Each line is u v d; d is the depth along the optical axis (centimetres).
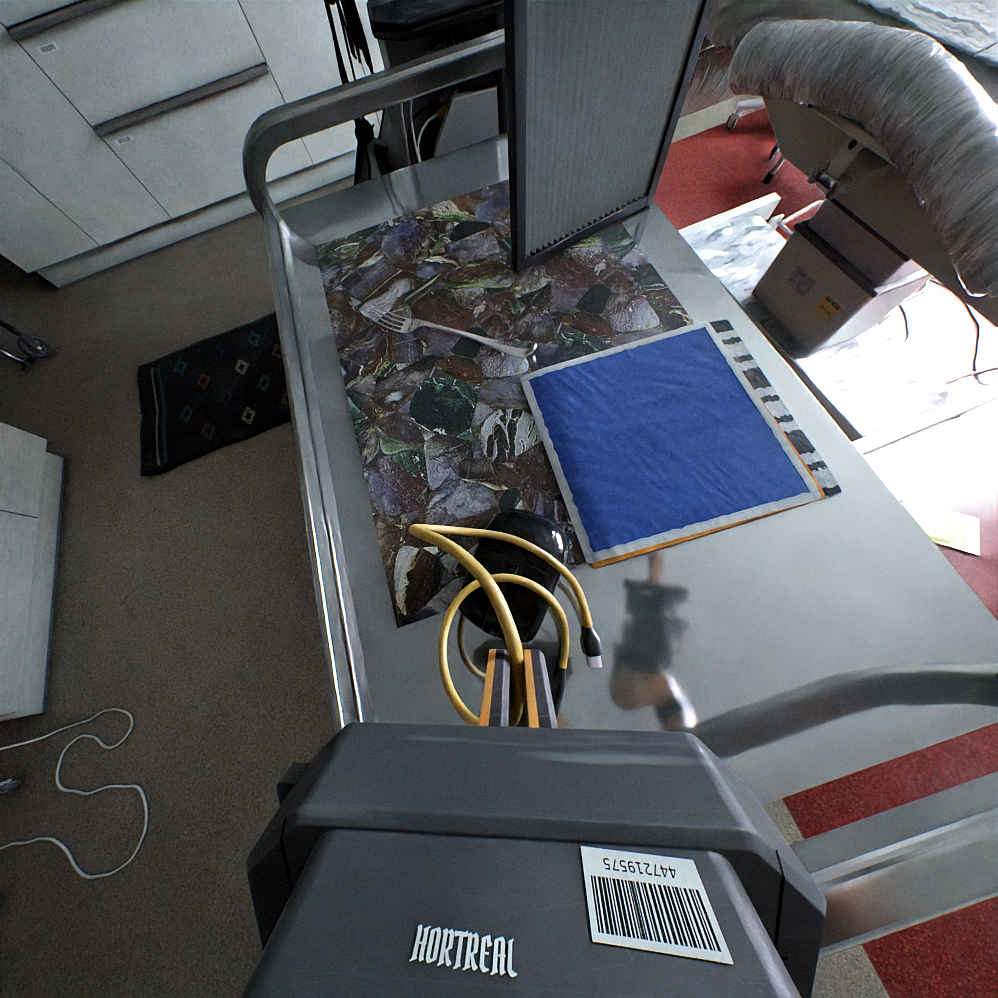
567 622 27.3
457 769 7.6
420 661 27.5
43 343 153.9
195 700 99.9
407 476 32.9
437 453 33.3
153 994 79.4
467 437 33.6
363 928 5.3
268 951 5.1
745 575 26.9
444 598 28.7
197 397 138.1
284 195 173.7
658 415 31.3
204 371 142.3
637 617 26.8
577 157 32.8
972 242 48.7
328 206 48.7
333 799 7.1
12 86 119.3
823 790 78.0
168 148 143.8
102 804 93.7
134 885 86.8
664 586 27.3
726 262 118.3
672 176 149.9
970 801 15.3
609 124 31.7
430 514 31.3
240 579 110.7
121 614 111.4
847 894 14.1
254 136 41.1
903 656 24.1
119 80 125.8
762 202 125.5
